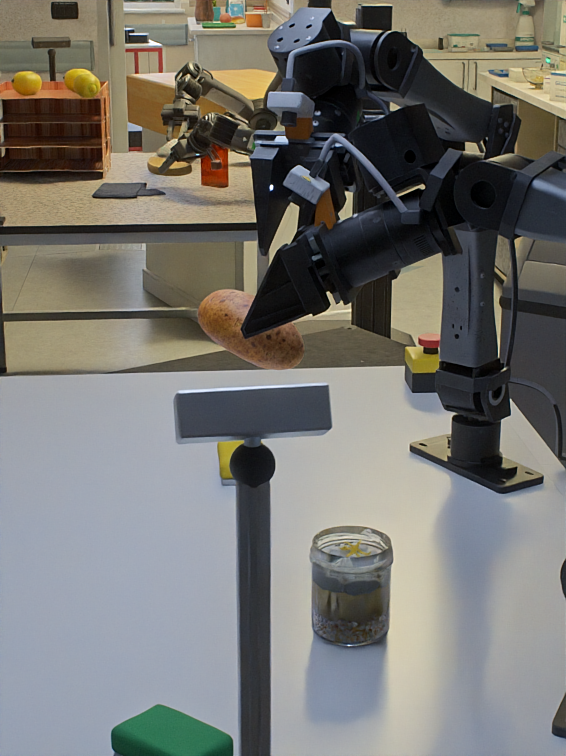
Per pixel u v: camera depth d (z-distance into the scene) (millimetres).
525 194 1174
